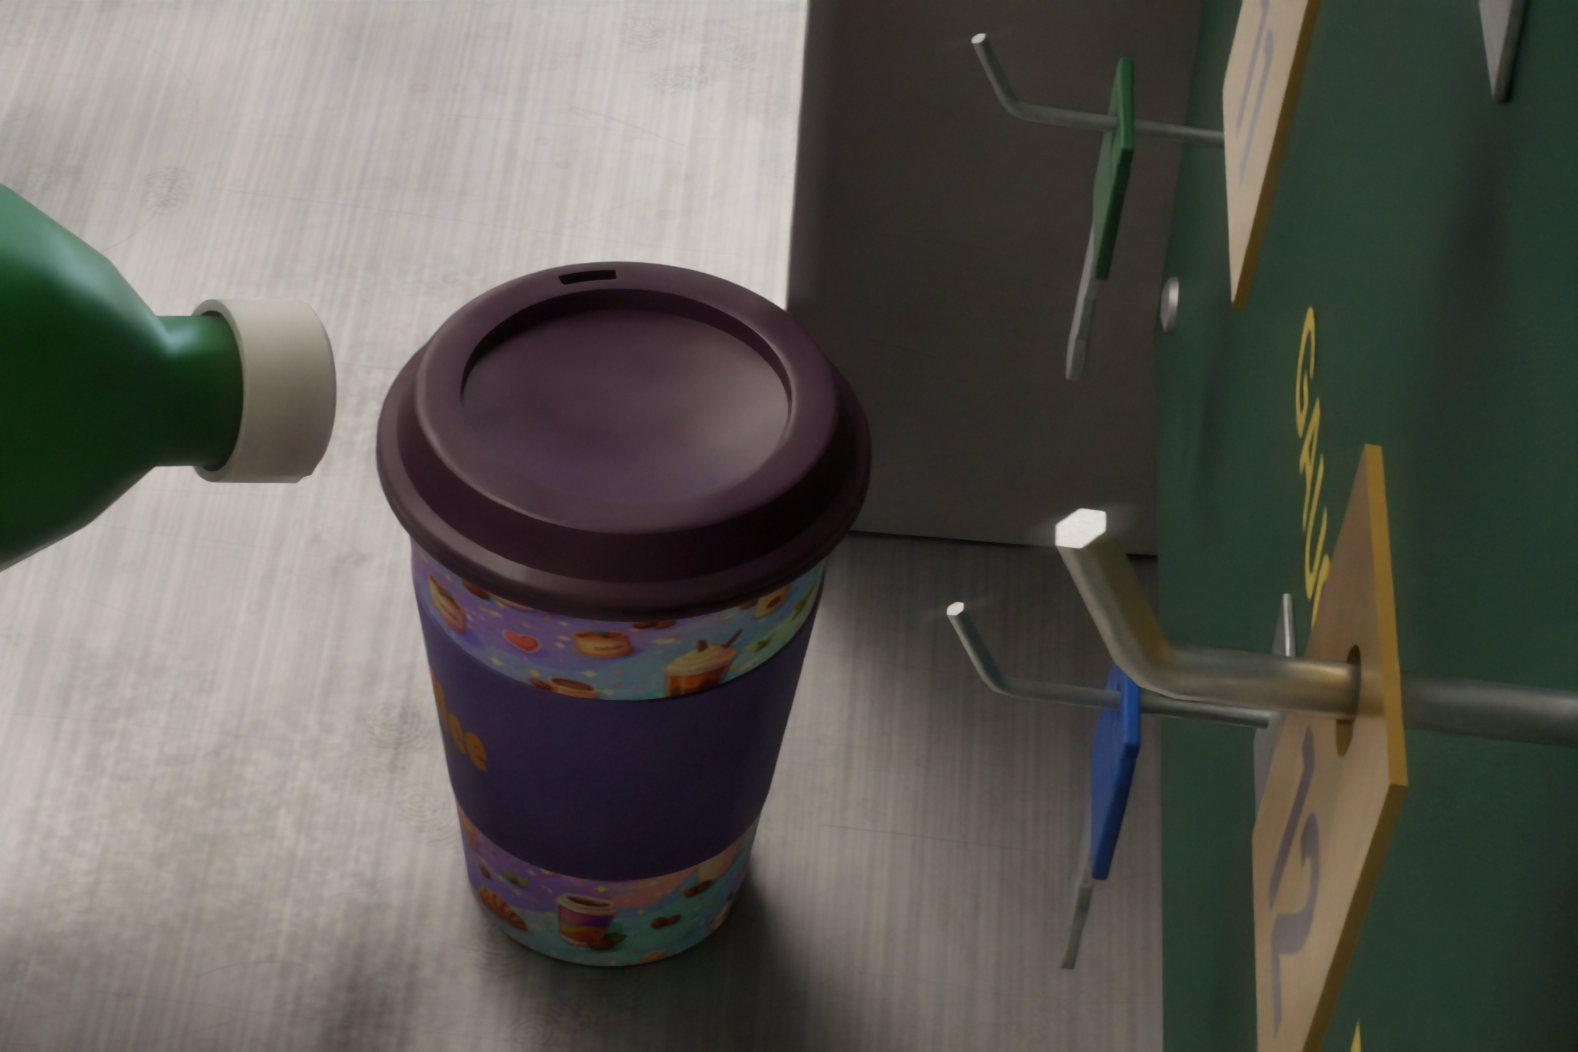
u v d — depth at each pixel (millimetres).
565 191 906
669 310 694
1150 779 774
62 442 670
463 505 652
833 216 770
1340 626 279
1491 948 322
